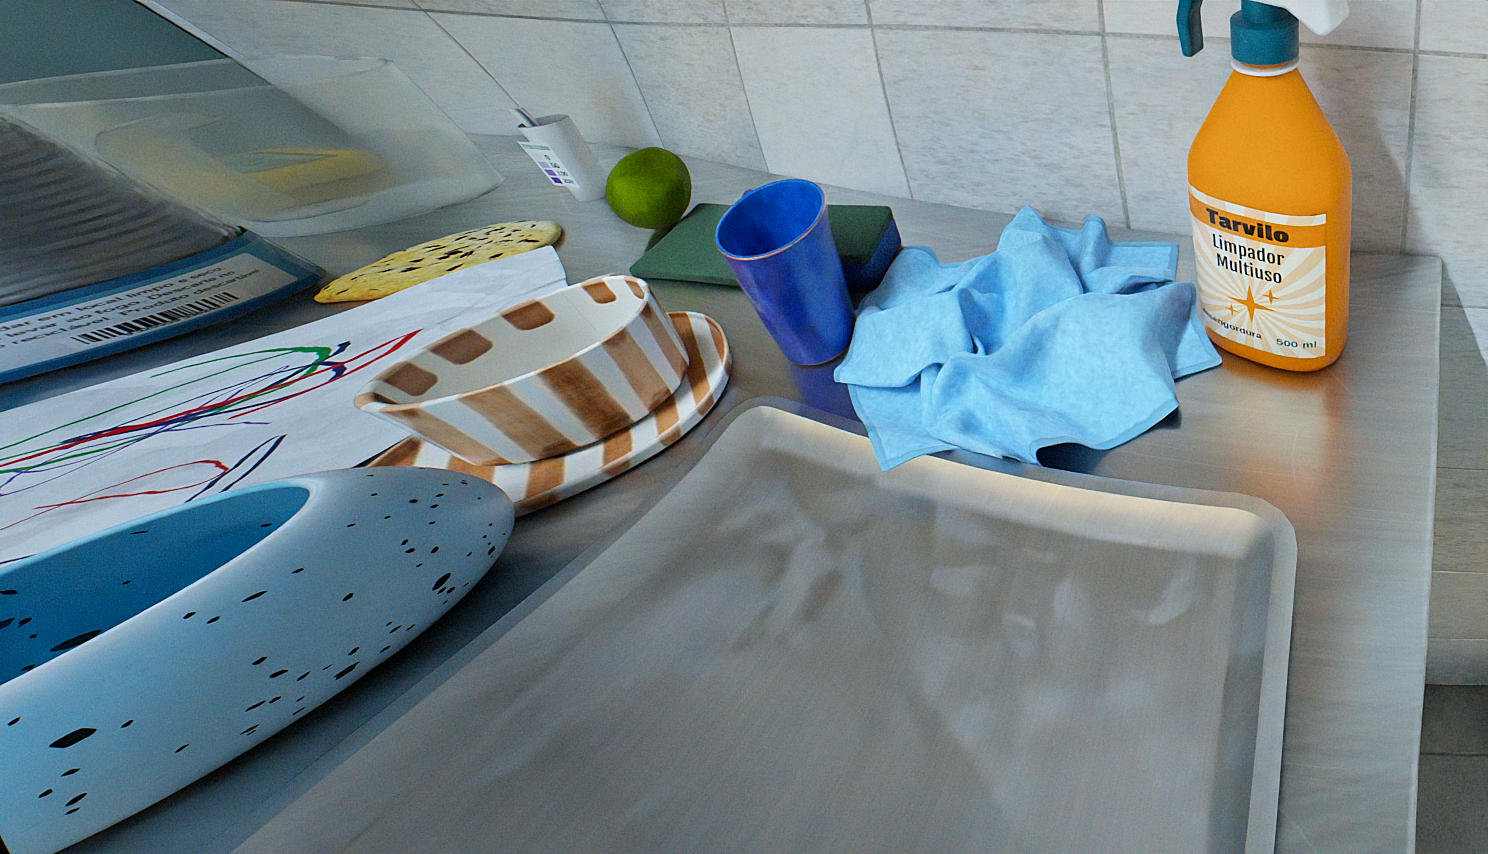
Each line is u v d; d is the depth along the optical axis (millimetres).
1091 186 561
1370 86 505
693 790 210
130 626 209
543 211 503
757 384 373
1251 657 272
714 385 352
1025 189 569
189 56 587
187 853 218
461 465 308
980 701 237
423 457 313
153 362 380
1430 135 518
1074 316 419
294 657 224
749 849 199
